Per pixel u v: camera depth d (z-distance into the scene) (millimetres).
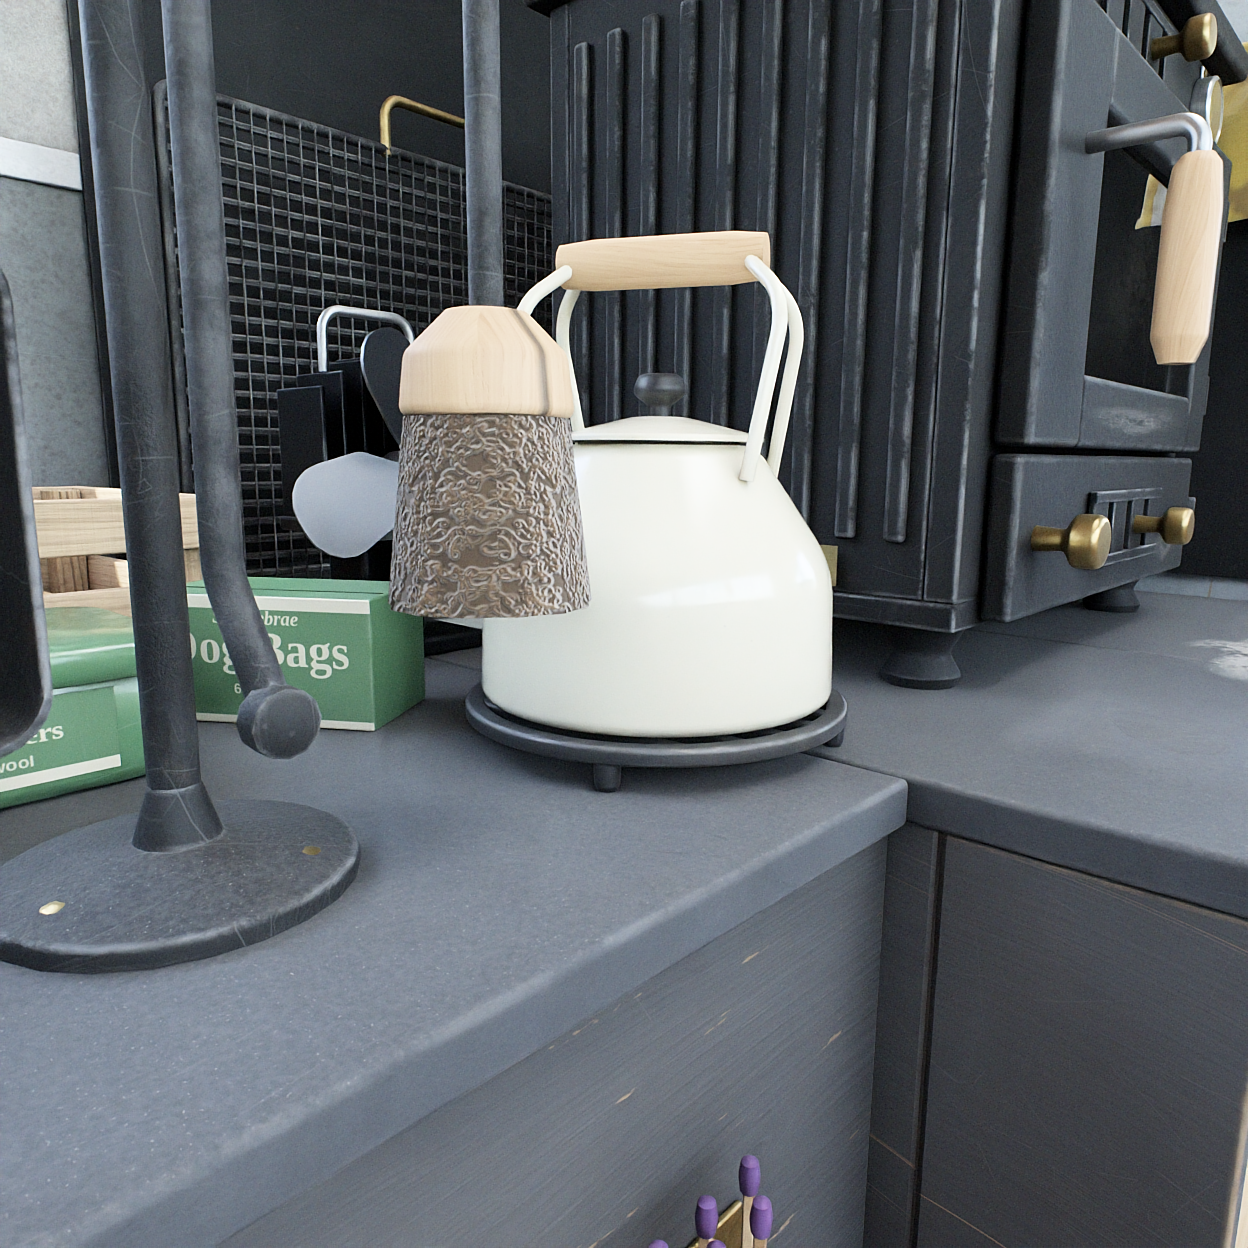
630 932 244
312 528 485
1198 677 536
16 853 287
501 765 372
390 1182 207
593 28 582
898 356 467
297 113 760
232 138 725
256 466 656
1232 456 826
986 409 468
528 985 219
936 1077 376
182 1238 161
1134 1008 320
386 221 714
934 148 448
